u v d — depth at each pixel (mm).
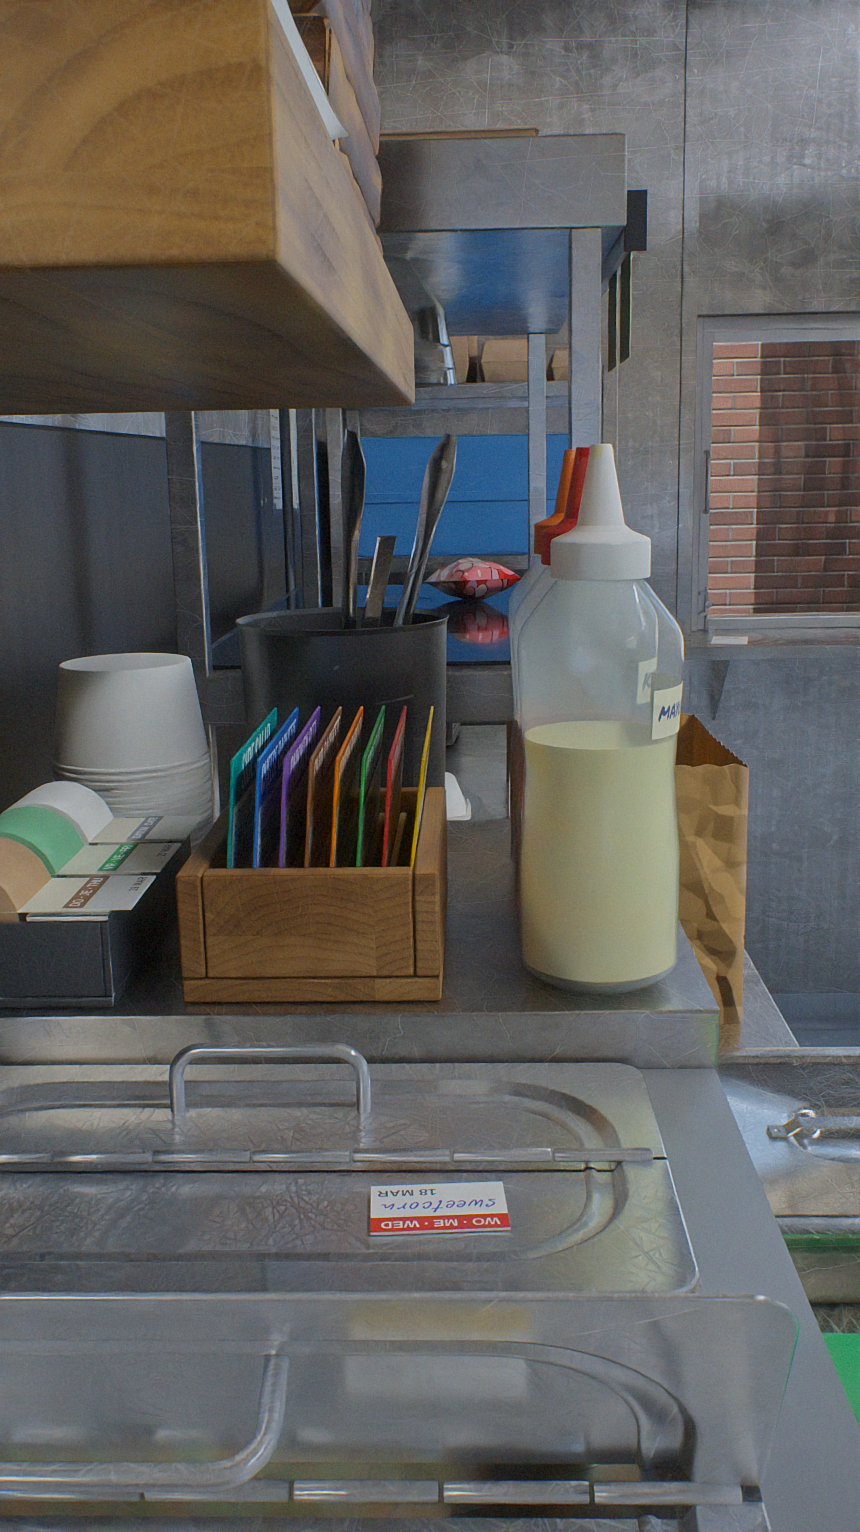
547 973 630
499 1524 351
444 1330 310
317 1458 358
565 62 3016
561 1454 354
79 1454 359
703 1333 308
